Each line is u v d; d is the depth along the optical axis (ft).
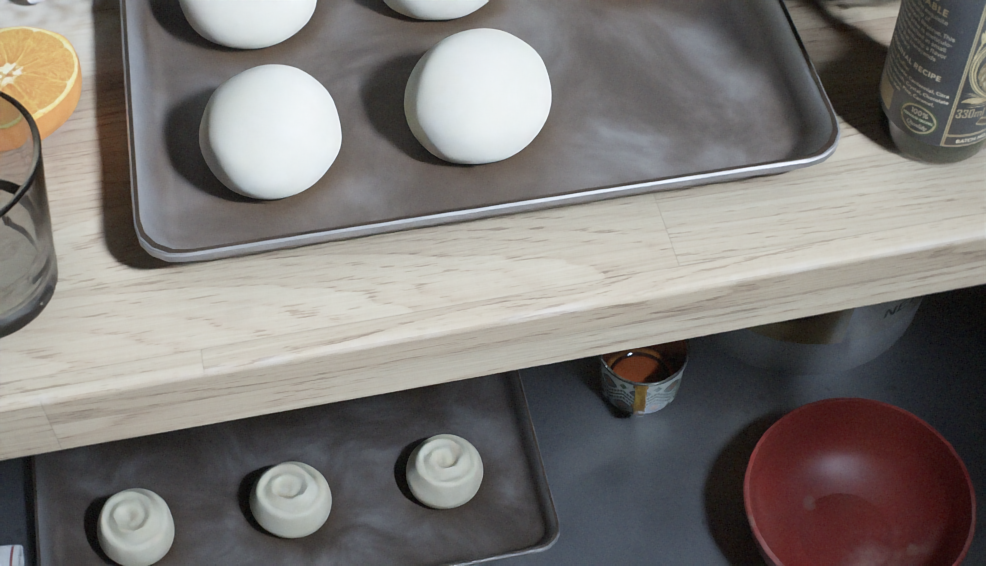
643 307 2.287
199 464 4.635
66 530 4.502
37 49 2.433
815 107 2.397
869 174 2.399
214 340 2.223
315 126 2.291
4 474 4.621
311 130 2.285
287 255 2.313
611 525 4.509
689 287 2.276
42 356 2.208
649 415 4.731
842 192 2.378
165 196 2.363
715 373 4.820
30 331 2.234
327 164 2.337
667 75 2.520
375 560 4.443
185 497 4.568
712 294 2.297
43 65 2.410
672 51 2.553
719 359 4.851
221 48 2.566
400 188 2.382
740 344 4.773
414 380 2.318
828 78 2.523
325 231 2.236
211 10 2.475
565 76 2.520
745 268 2.292
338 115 2.473
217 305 2.259
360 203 2.365
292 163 2.280
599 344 2.344
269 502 4.396
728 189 2.383
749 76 2.519
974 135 2.332
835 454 4.573
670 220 2.347
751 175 2.313
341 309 2.254
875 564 4.411
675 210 2.358
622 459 4.641
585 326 2.296
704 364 4.840
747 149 2.424
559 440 4.682
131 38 2.487
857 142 2.439
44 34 2.455
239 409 2.284
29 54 2.426
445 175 2.396
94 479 4.604
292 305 2.258
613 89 2.502
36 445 2.251
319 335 2.227
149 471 4.621
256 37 2.495
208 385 2.216
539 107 2.351
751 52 2.552
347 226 2.241
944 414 4.720
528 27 2.588
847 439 4.566
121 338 2.226
